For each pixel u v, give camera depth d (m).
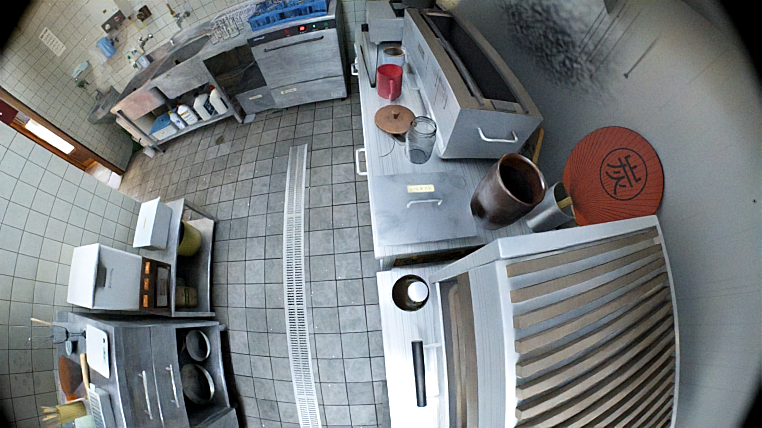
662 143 0.171
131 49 0.824
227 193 1.473
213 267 1.308
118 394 0.318
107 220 0.691
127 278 0.599
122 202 0.803
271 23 0.910
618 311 0.160
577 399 0.131
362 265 1.306
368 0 1.183
